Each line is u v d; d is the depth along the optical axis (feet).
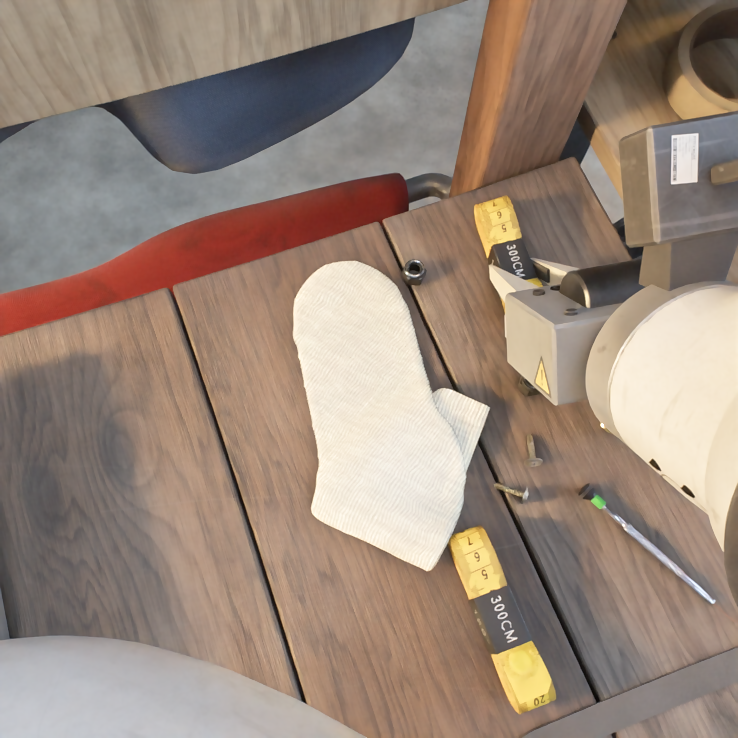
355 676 1.326
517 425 1.491
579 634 1.358
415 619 1.360
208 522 1.413
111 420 1.479
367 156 5.076
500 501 1.437
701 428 0.762
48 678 0.197
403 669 1.331
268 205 2.136
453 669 1.333
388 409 1.465
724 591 1.390
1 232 4.811
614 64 1.721
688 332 0.846
